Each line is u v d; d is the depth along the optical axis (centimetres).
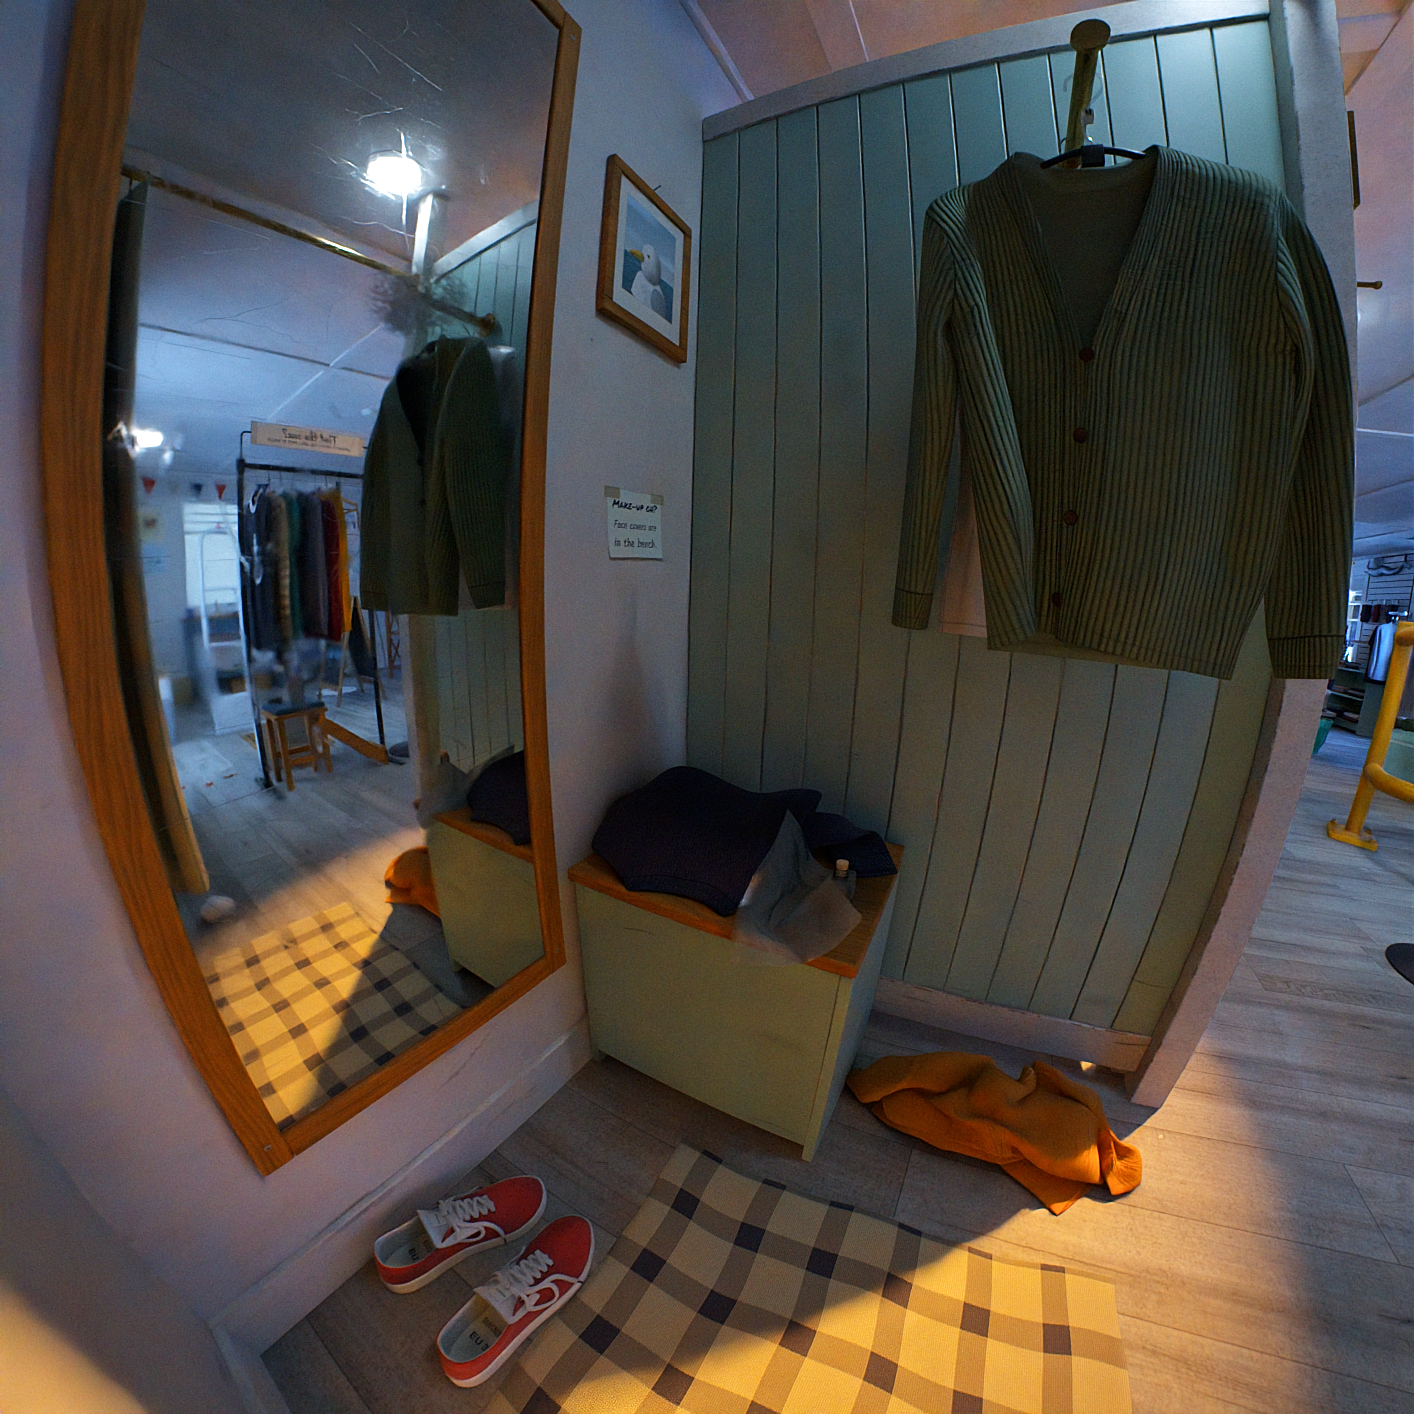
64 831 25.4
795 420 85.7
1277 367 36.1
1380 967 85.7
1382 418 154.3
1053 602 56.7
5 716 21.6
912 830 89.7
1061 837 76.5
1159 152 33.7
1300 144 33.8
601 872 78.5
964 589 71.1
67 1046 24.3
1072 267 48.5
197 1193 31.6
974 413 51.4
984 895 84.7
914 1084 75.3
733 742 104.5
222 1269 32.1
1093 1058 76.9
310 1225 41.8
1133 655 51.1
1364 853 145.7
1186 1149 58.9
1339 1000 79.8
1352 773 253.6
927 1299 46.1
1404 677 137.6
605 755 87.1
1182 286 38.6
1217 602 46.1
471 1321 41.2
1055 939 79.1
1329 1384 24.5
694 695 106.9
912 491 60.4
